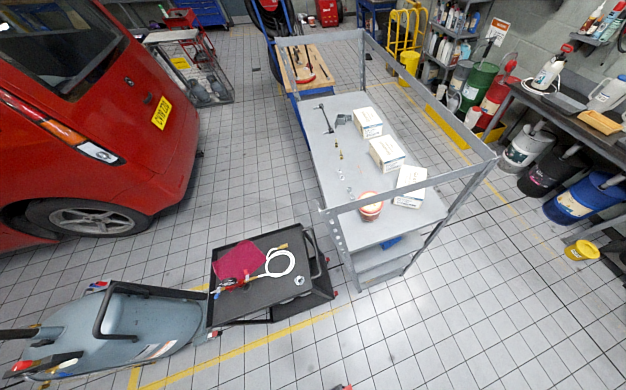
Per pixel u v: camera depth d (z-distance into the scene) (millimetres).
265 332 1580
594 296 1763
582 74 1919
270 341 1547
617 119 1703
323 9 5648
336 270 1866
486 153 503
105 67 1514
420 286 1793
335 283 1799
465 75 2809
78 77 1344
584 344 1561
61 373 791
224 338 1555
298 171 2589
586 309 1703
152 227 2099
